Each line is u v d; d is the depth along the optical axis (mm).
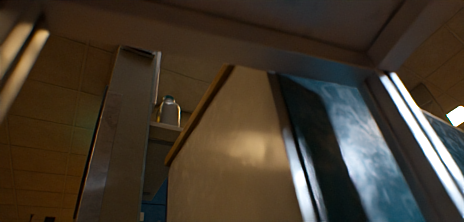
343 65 341
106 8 235
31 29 217
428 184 279
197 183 488
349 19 332
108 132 717
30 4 203
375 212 310
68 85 2569
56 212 4582
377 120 344
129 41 260
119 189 650
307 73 341
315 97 394
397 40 327
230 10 295
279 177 291
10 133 2917
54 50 2258
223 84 488
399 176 399
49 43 2200
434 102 3349
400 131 310
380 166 383
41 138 3074
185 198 524
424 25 312
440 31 2901
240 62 307
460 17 2792
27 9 199
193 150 546
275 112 326
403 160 302
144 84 887
